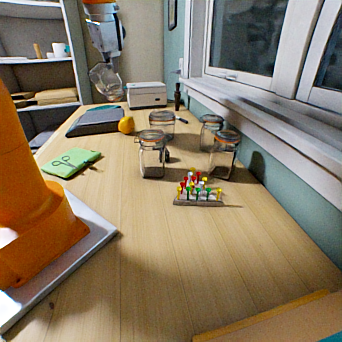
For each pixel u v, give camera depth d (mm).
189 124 821
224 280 250
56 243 248
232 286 242
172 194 415
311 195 308
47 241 234
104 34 384
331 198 256
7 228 207
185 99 1082
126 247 295
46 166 472
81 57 1337
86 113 802
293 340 171
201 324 201
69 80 1536
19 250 202
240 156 550
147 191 422
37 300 208
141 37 1511
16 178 197
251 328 180
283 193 382
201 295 232
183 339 188
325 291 211
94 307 212
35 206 227
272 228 332
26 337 183
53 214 236
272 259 277
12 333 186
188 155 573
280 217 356
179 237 317
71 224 280
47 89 1522
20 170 200
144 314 209
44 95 1275
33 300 203
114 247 293
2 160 179
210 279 252
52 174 469
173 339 188
